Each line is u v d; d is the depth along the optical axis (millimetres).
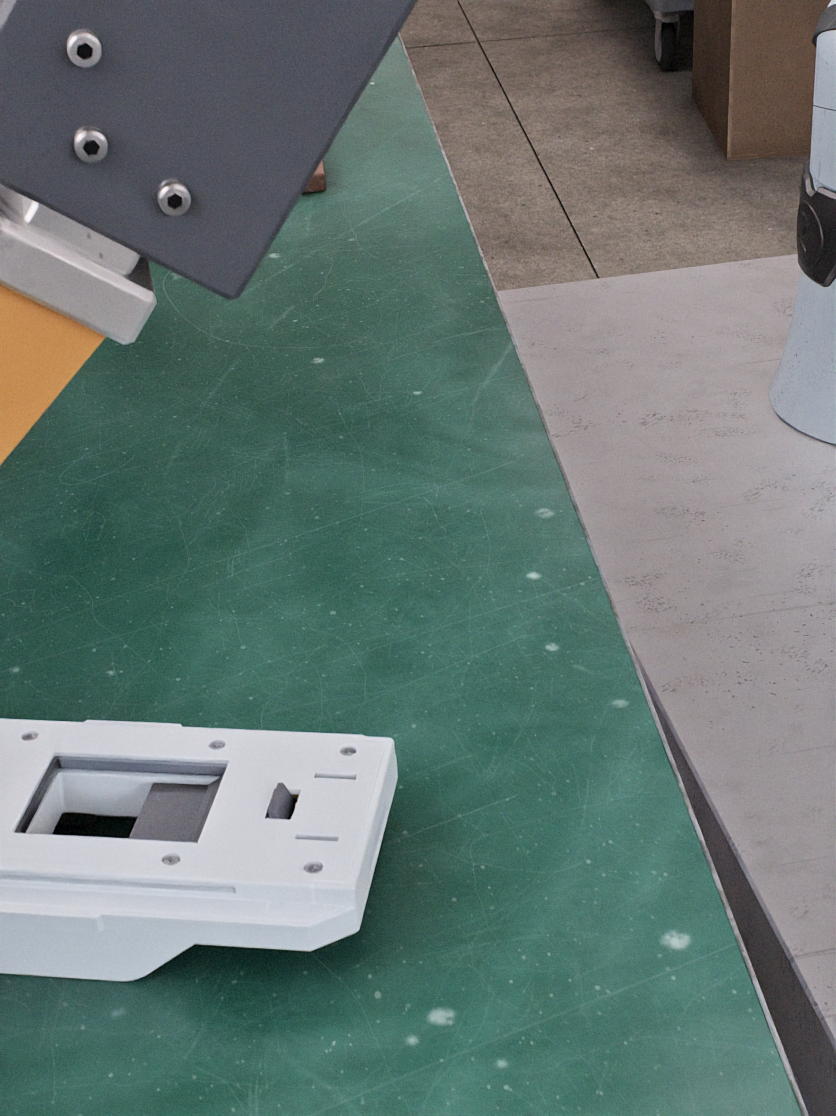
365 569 650
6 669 608
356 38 334
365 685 589
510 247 3005
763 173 3238
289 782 500
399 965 479
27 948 477
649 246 2977
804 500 1000
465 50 3995
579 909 494
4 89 326
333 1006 468
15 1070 455
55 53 324
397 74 1162
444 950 483
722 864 785
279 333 829
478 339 812
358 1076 447
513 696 579
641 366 1154
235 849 477
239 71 332
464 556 654
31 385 364
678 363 1155
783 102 3256
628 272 2889
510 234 3055
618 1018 459
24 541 680
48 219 341
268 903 468
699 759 810
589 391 1128
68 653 614
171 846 479
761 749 814
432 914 495
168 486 710
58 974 481
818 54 992
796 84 3241
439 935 488
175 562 661
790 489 1011
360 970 478
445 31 4133
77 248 345
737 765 805
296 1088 445
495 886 503
